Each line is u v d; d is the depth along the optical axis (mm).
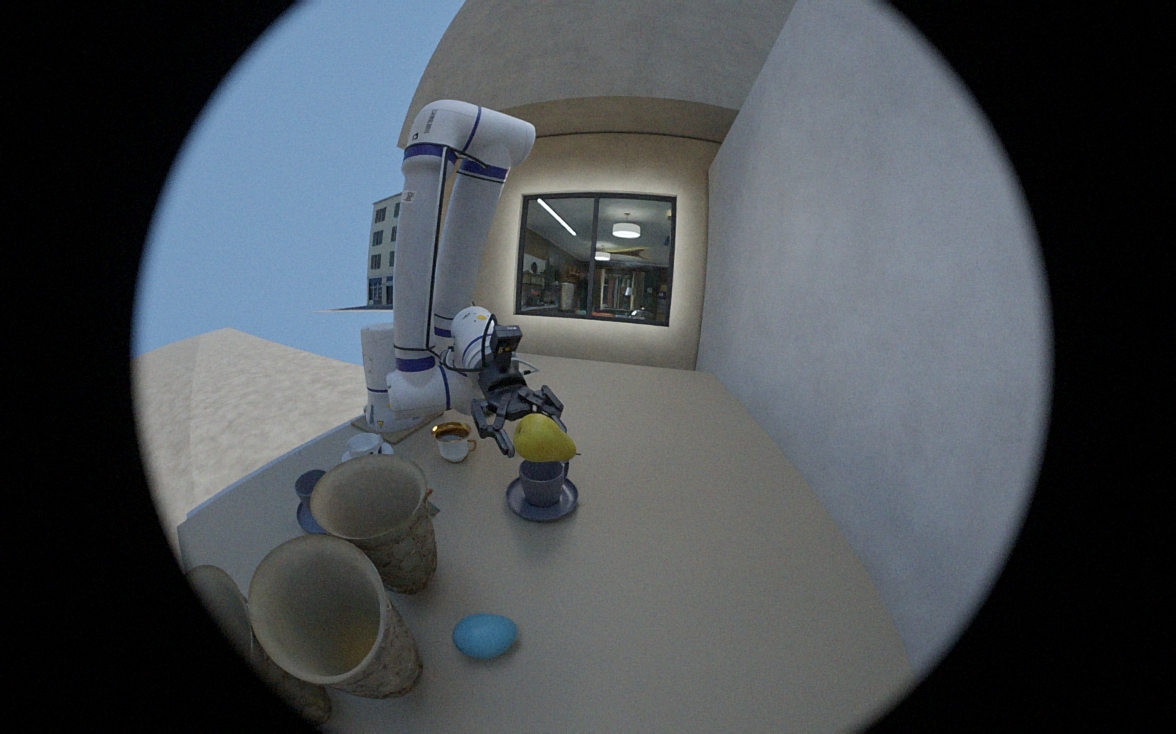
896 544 220
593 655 185
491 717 79
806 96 488
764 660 134
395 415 429
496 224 2731
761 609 217
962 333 157
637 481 552
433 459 542
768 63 612
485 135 396
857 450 477
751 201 1302
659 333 2709
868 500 376
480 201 500
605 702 118
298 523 207
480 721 70
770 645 153
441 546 318
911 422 298
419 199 367
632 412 922
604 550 364
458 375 517
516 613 235
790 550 311
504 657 167
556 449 336
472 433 689
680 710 96
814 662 93
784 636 158
